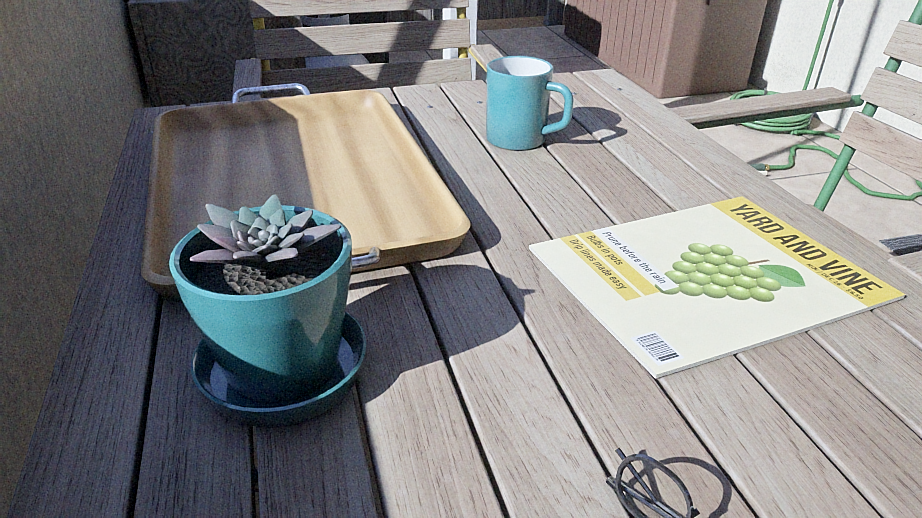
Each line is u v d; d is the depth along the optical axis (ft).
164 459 1.521
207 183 2.590
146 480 1.473
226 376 1.614
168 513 1.405
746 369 1.804
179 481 1.472
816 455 1.540
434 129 3.075
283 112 3.121
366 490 1.455
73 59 3.423
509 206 2.488
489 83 2.805
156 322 1.953
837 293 2.027
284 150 2.841
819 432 1.597
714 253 2.208
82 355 1.805
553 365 1.785
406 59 11.748
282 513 1.407
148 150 2.873
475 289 2.061
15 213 2.423
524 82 2.717
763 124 9.097
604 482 1.475
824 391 1.709
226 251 1.483
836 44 9.113
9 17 2.635
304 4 4.667
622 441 1.571
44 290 2.594
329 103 3.171
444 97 3.412
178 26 4.880
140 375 1.743
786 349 1.841
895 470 1.506
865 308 1.969
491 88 2.800
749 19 9.907
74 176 3.166
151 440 1.566
